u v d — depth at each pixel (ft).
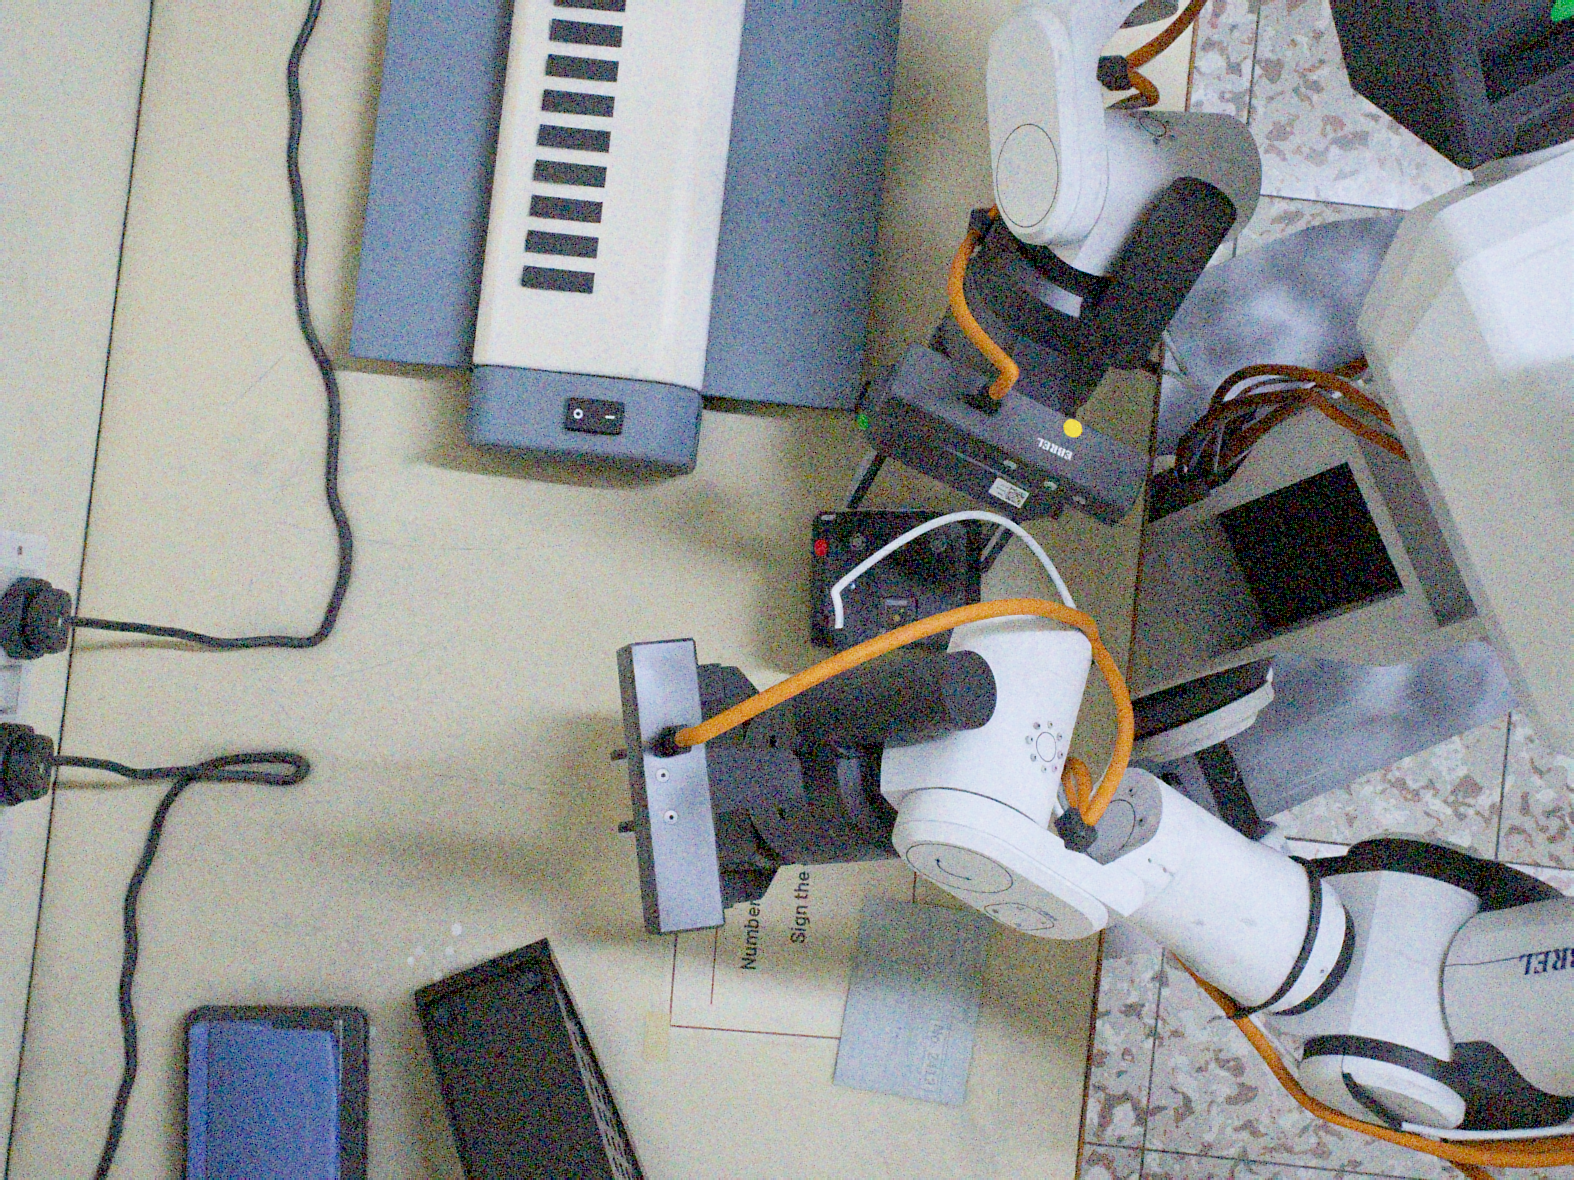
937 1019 4.177
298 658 4.211
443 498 4.227
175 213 4.249
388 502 4.226
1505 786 6.699
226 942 4.186
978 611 2.947
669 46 4.014
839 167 4.140
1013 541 4.227
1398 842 3.519
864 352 4.243
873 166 4.140
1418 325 2.848
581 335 3.996
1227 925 3.341
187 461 4.228
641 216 4.001
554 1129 3.913
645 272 3.995
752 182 4.138
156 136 4.256
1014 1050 4.184
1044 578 4.225
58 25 3.796
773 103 4.145
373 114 4.260
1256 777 6.141
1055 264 3.491
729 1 4.050
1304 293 6.203
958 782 3.100
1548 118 2.841
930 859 3.150
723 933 4.190
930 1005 4.179
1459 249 2.777
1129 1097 6.651
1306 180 6.780
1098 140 3.317
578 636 4.216
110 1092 4.173
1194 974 3.547
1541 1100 3.311
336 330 4.240
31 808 4.103
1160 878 3.236
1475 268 2.759
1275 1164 6.647
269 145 4.256
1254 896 3.352
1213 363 6.193
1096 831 3.136
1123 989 6.665
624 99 4.014
